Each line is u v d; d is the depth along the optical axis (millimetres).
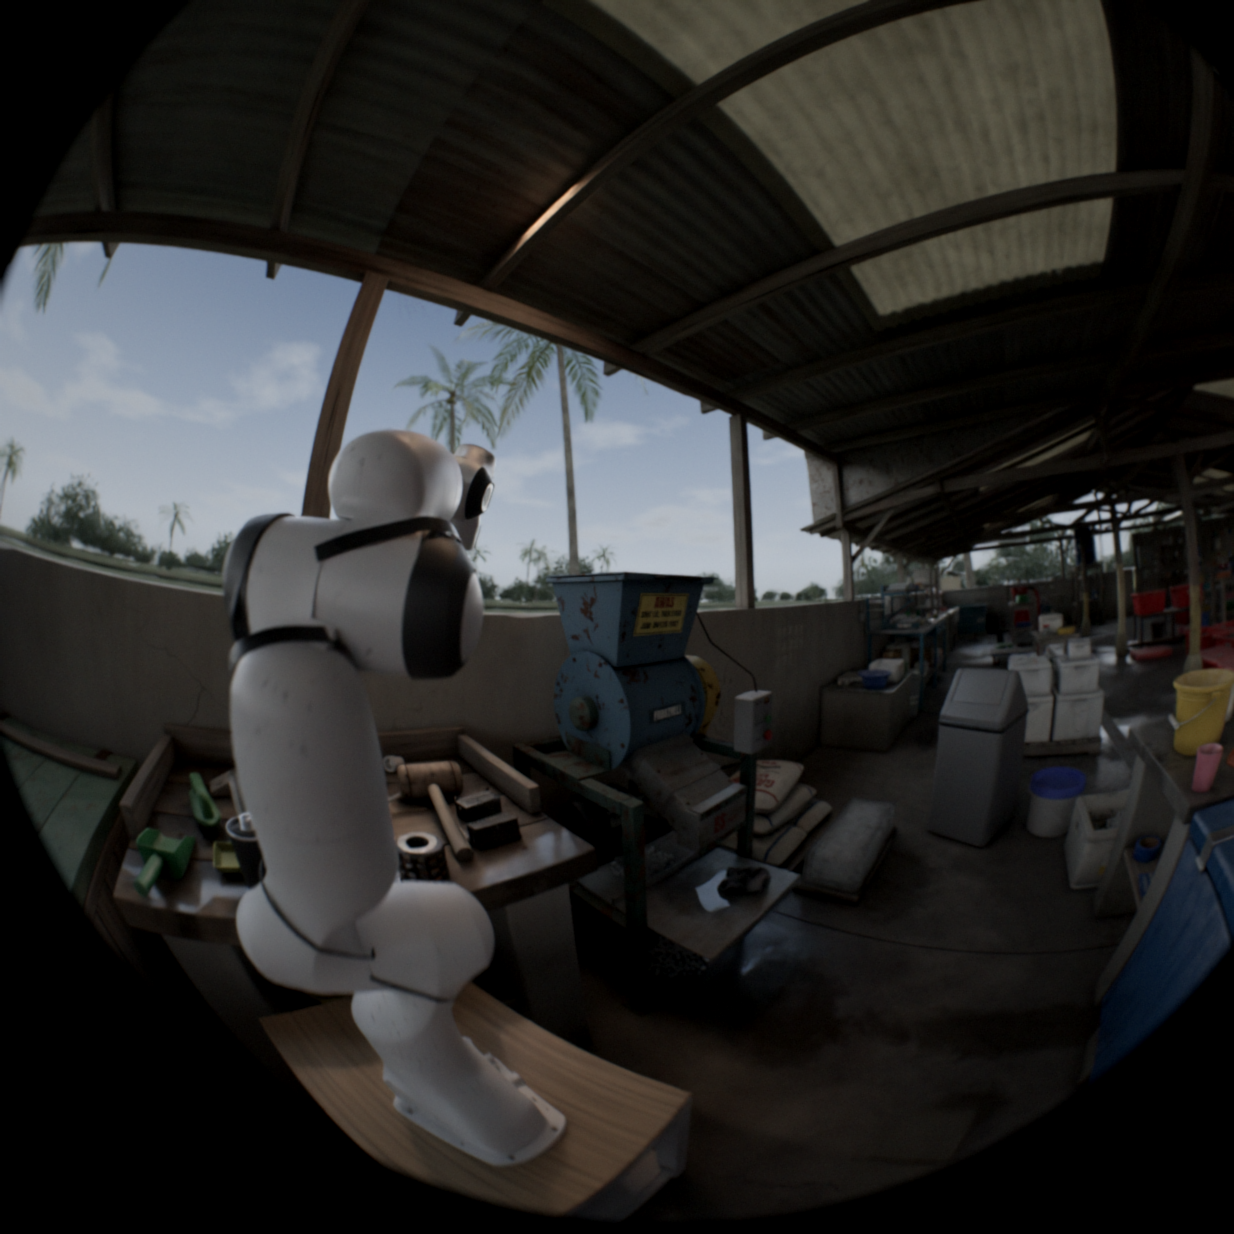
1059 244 1089
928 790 1955
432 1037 141
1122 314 1364
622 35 592
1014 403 2901
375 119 661
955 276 1500
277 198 692
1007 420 3064
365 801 179
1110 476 3956
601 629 1136
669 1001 715
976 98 608
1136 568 6332
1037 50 336
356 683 201
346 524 254
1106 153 537
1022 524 8936
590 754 1084
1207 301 855
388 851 193
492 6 434
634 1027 599
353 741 181
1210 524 4682
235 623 182
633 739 1035
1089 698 1766
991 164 840
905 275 1558
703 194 1192
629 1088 190
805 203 1222
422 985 167
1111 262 1036
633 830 808
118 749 302
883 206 1171
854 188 1106
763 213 1291
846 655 3685
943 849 1322
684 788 979
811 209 1246
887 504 3910
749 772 1171
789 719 2733
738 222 1333
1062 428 2980
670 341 2010
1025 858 1013
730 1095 329
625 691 1046
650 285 1720
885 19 413
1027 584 8456
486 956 219
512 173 1031
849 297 1779
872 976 700
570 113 836
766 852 1403
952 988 522
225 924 152
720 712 2157
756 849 1431
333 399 1002
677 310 1902
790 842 1466
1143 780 564
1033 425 2985
